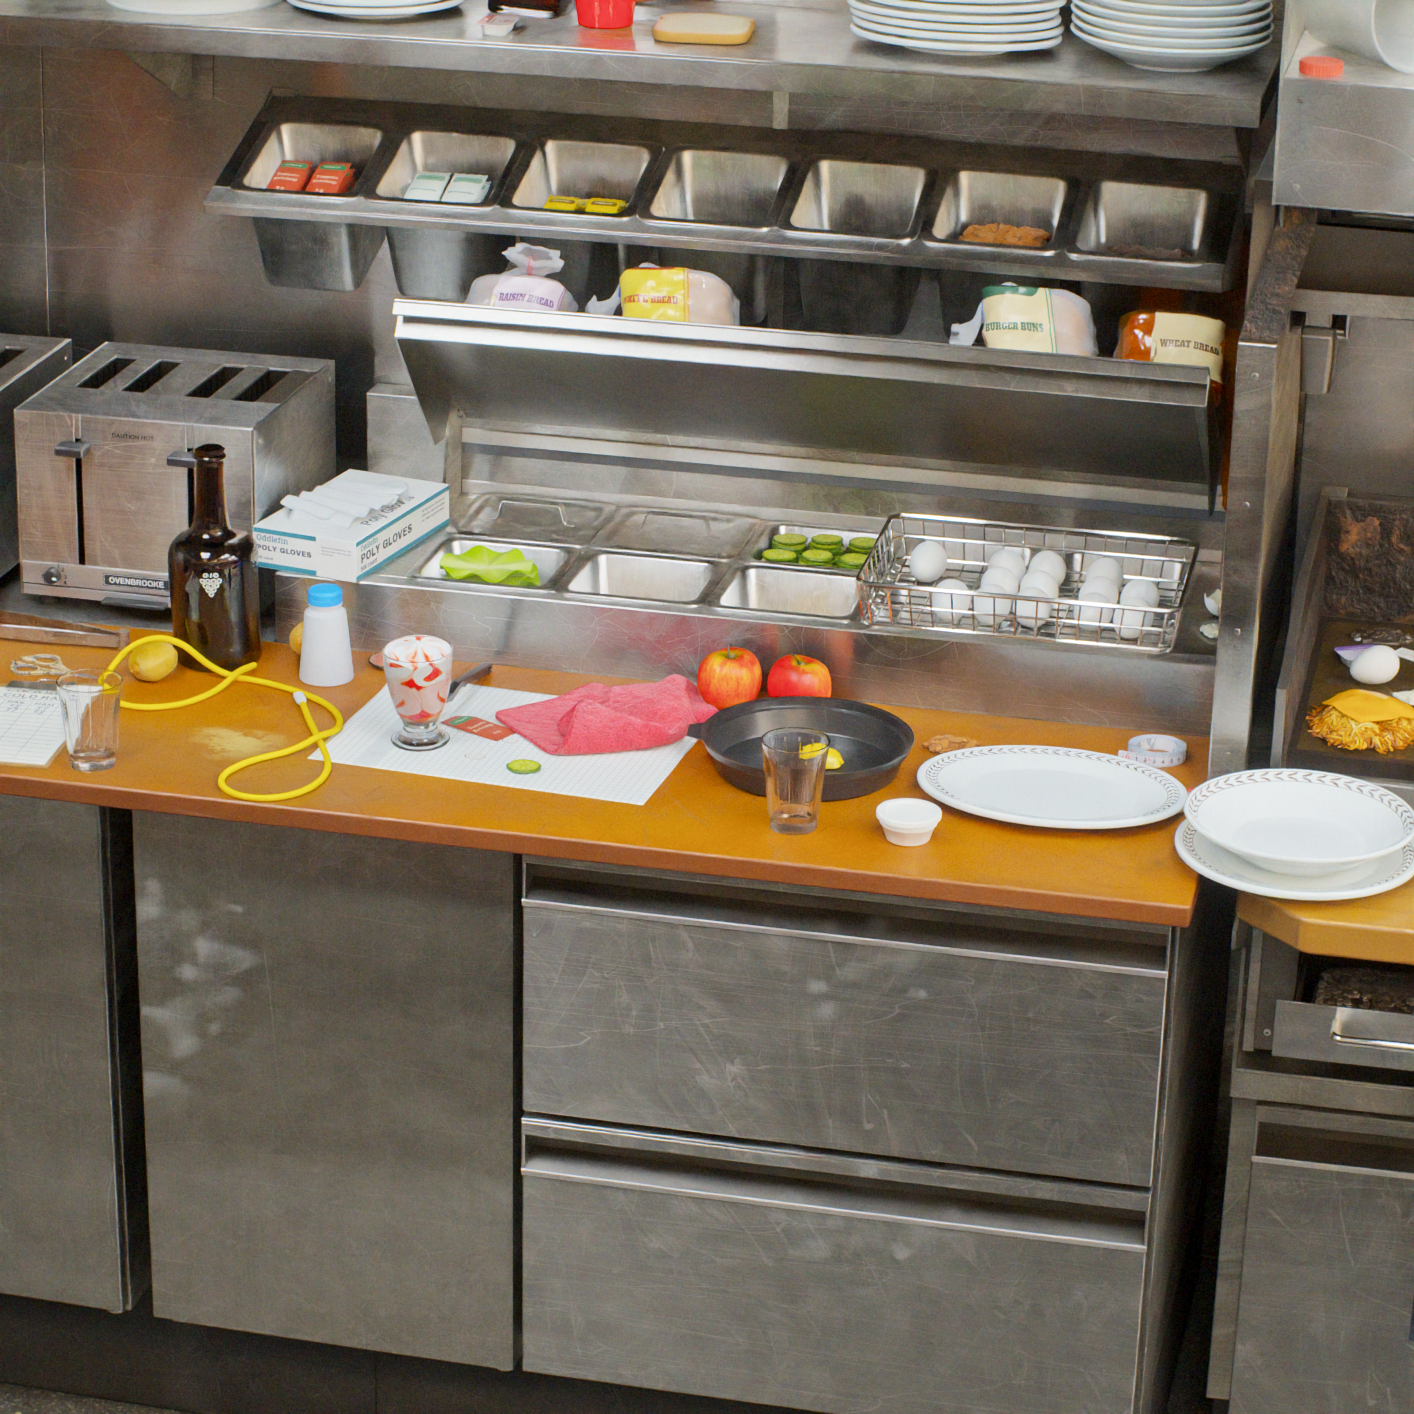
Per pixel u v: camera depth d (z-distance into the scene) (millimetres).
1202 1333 4850
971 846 4055
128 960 4337
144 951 4252
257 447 4532
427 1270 4315
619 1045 4159
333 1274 4345
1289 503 4614
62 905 4256
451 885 4137
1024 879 3978
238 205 4557
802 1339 4238
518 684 4462
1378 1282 4258
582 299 4588
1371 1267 4253
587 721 4268
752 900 4099
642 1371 4299
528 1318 4308
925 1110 4105
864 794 4170
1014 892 3960
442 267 4601
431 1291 4324
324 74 4740
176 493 4566
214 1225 4359
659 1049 4151
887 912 4069
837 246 4417
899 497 4714
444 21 4457
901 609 4448
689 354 4394
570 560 4598
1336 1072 4203
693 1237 4223
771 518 4757
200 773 4195
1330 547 4583
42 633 4541
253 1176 4323
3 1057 4344
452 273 4604
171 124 4807
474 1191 4265
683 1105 4168
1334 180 3812
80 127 4836
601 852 4049
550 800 4146
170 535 4587
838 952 4062
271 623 4633
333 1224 4322
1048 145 4569
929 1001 4060
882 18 4318
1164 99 4204
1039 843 4065
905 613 4562
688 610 4455
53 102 4832
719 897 4105
